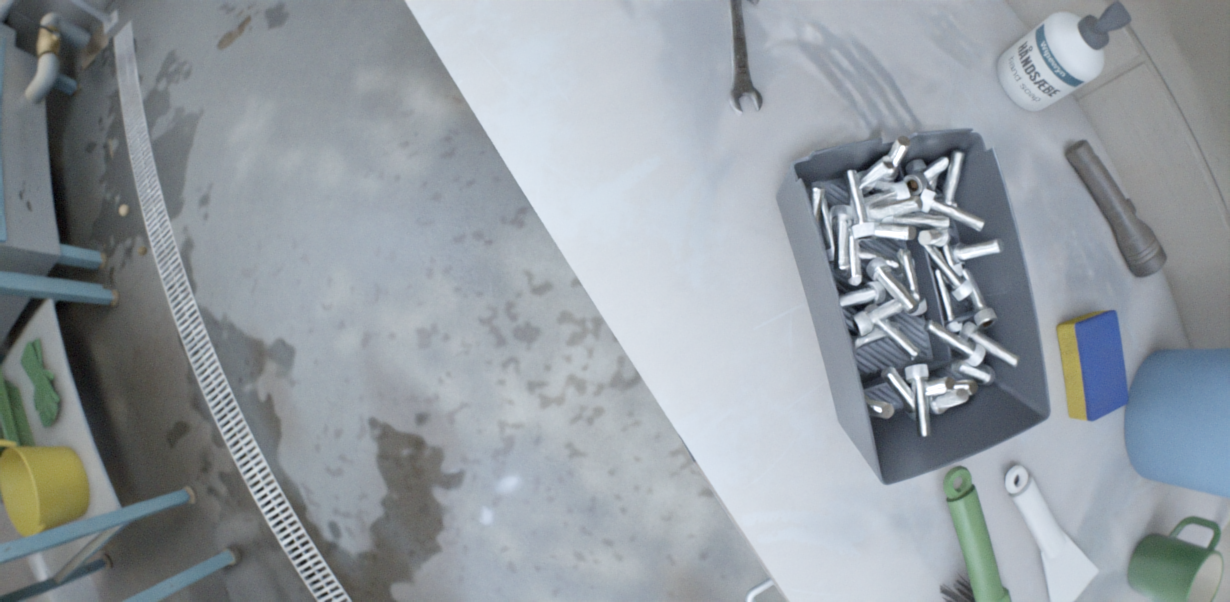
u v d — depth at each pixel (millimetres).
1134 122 370
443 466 1270
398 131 1333
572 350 1293
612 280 400
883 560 384
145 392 1276
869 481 389
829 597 382
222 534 1247
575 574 1252
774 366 395
